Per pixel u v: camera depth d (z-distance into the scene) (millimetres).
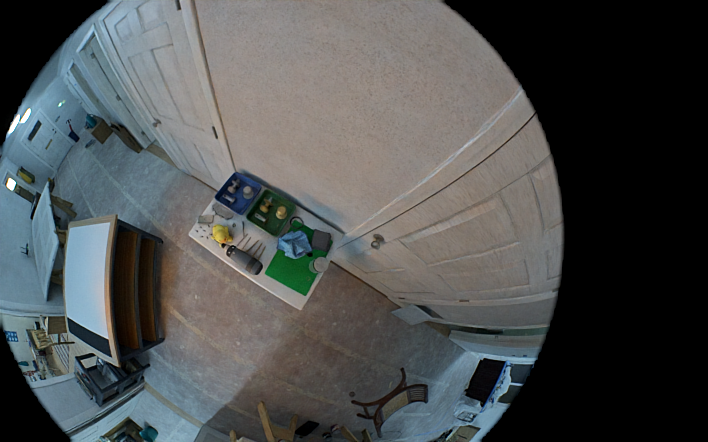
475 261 432
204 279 1676
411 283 1043
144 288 1461
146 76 547
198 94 600
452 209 391
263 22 215
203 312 1596
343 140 496
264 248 997
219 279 1683
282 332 1578
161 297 1605
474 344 1013
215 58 380
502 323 393
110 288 864
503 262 280
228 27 245
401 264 927
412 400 986
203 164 1406
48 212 961
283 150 718
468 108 140
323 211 997
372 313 1632
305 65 316
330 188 771
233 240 1008
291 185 950
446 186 356
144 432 853
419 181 423
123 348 969
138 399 1166
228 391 1385
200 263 1712
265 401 1369
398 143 374
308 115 481
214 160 1223
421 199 461
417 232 626
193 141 1089
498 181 180
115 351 736
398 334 1565
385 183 537
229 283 1677
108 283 854
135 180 1935
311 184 833
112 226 951
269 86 437
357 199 718
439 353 1454
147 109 902
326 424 1268
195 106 697
